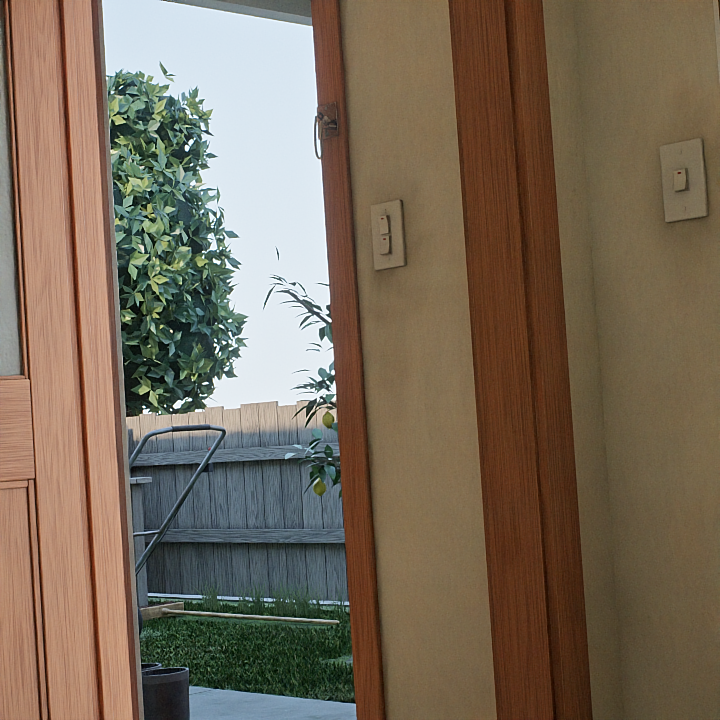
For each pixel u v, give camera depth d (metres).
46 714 3.399
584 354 2.478
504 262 2.415
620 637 2.483
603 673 2.452
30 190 3.464
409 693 2.806
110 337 3.638
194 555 9.382
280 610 8.452
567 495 2.398
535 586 2.383
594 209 2.506
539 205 2.404
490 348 2.438
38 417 3.435
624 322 2.469
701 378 2.372
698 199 2.359
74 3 3.637
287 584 8.810
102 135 3.664
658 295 2.424
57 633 3.427
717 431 2.354
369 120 2.854
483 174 2.442
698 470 2.378
